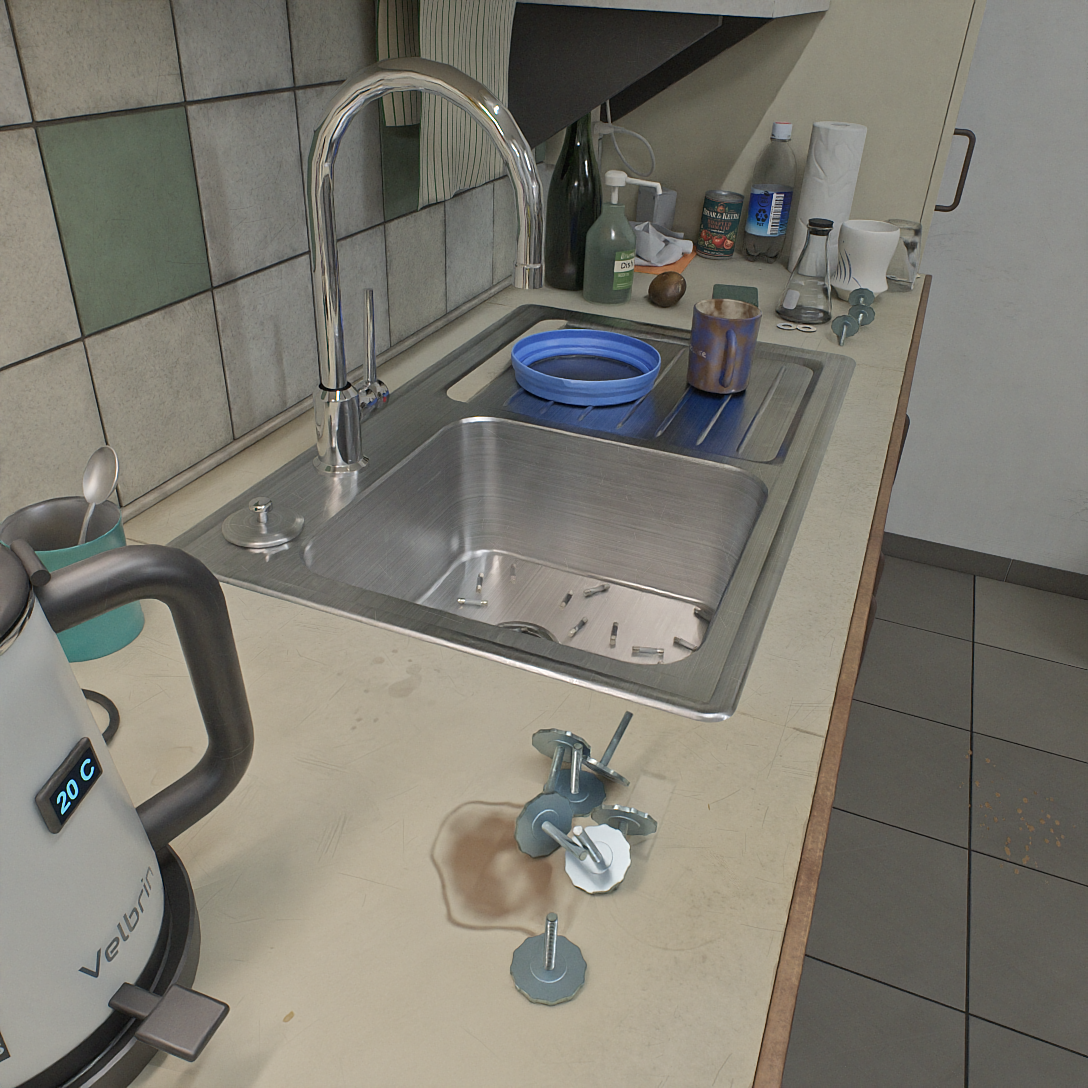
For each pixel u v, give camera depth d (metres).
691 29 1.172
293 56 0.884
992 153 2.040
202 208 0.819
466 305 1.338
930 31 1.464
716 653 0.686
